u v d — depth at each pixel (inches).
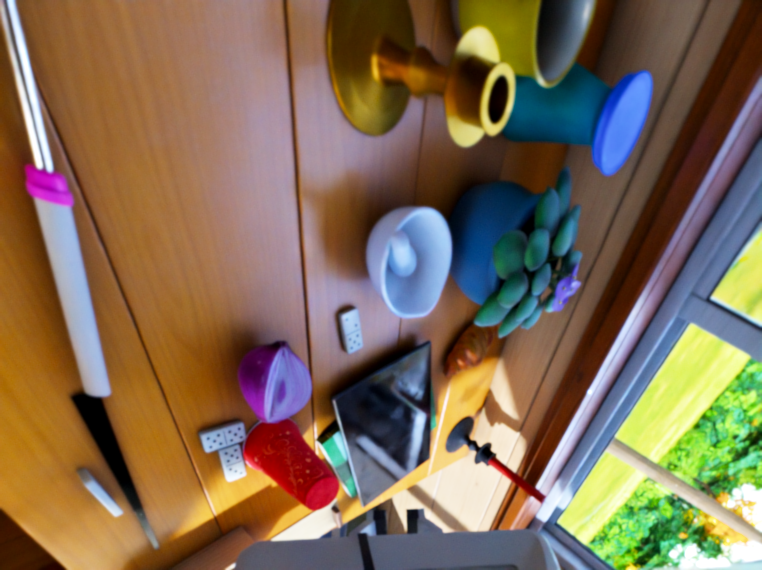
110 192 8.99
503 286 15.80
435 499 43.11
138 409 12.93
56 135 7.82
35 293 9.23
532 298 16.72
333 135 11.47
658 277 19.11
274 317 14.23
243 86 9.33
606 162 13.82
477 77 8.95
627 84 11.88
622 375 25.88
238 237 11.61
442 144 14.08
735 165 16.40
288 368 14.38
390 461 25.53
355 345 17.55
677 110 15.45
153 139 8.88
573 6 10.95
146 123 8.62
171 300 11.49
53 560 29.50
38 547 29.81
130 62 7.83
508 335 26.69
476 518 39.92
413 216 13.08
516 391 28.72
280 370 14.32
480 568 8.94
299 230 12.87
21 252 8.59
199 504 17.61
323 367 17.49
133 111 8.35
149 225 9.93
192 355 13.04
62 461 12.23
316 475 16.44
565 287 15.81
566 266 16.19
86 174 8.50
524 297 16.58
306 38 9.51
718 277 20.12
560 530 39.34
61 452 12.04
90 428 12.07
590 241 20.29
